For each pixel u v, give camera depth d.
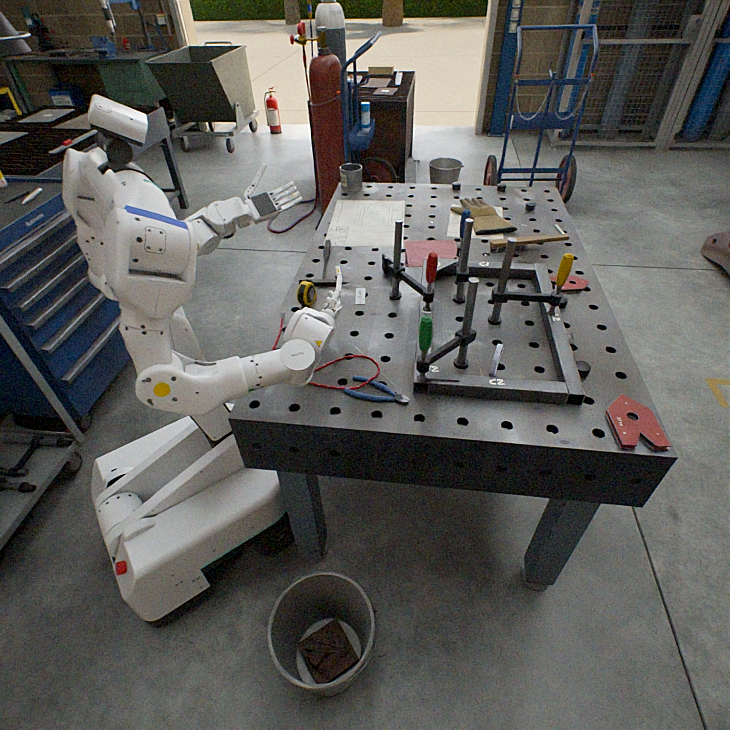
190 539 1.360
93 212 1.133
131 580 1.307
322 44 2.943
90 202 1.120
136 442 1.637
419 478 1.145
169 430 1.675
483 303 1.409
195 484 1.457
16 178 1.992
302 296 1.378
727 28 4.490
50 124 3.254
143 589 1.329
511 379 1.101
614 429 1.027
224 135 5.032
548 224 1.799
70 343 1.961
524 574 1.620
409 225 1.822
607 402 1.092
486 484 1.125
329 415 1.083
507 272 1.220
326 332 1.049
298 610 1.428
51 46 5.439
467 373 1.179
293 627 1.429
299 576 1.372
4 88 4.219
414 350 1.252
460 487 1.148
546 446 1.002
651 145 4.877
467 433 1.033
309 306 1.420
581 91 5.109
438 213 1.898
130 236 0.789
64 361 1.934
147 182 0.882
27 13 5.082
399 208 1.942
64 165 1.098
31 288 1.745
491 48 4.919
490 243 1.619
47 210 1.815
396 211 1.921
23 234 1.715
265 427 1.089
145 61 4.526
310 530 1.518
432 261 1.199
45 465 1.876
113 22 4.691
